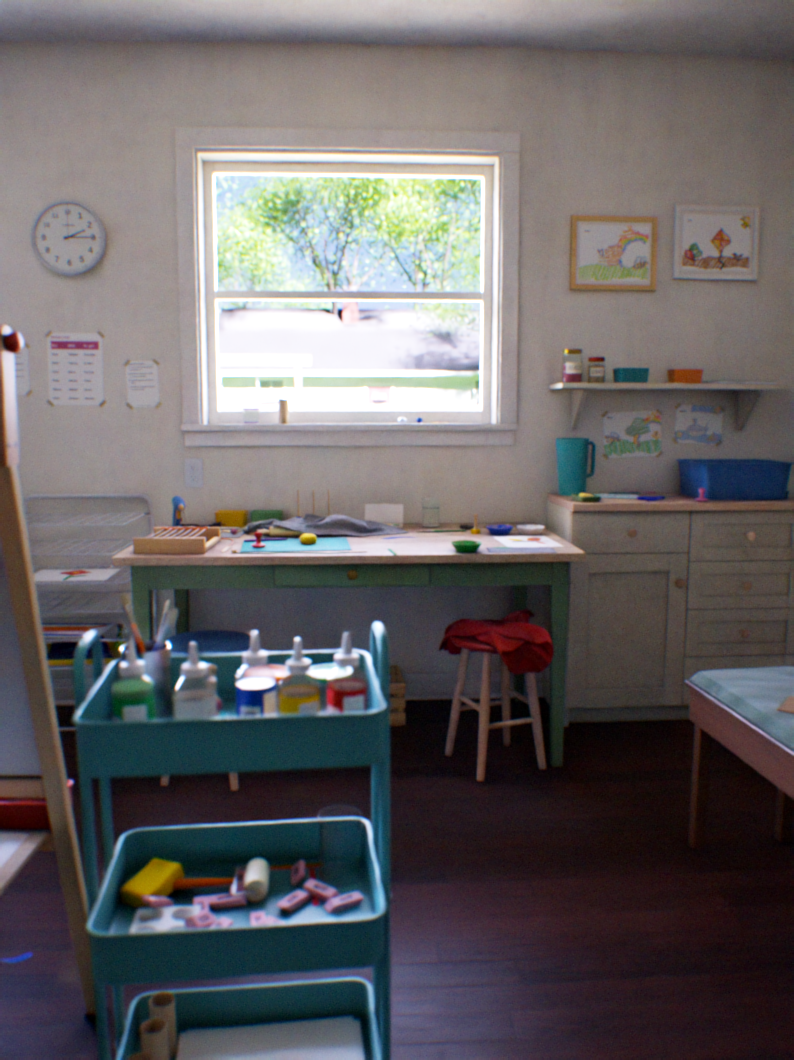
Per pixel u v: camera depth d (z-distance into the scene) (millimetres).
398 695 3338
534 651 2769
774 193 3487
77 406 3434
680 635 3289
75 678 1201
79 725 1124
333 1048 1470
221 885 1408
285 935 1197
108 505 3493
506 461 3567
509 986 1807
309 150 3359
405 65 3338
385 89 3345
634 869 2278
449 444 3530
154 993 1509
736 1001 1748
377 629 1305
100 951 1169
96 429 3450
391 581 2829
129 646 1178
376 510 3455
